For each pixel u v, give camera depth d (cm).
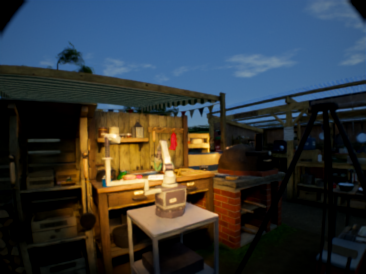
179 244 168.0
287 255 191.1
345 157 475.5
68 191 186.1
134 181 129.5
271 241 224.9
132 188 167.4
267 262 182.2
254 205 244.7
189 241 235.7
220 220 227.9
